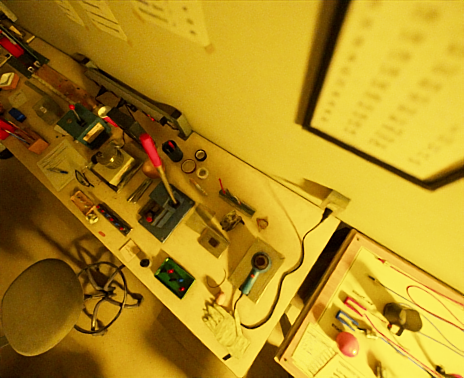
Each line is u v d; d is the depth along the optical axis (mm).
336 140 517
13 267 1960
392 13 271
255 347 812
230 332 819
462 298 752
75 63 1503
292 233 927
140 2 565
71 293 1130
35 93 1460
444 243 605
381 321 763
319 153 624
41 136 1323
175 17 529
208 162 1098
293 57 416
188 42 579
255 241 933
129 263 986
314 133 545
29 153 1291
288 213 957
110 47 947
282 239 925
